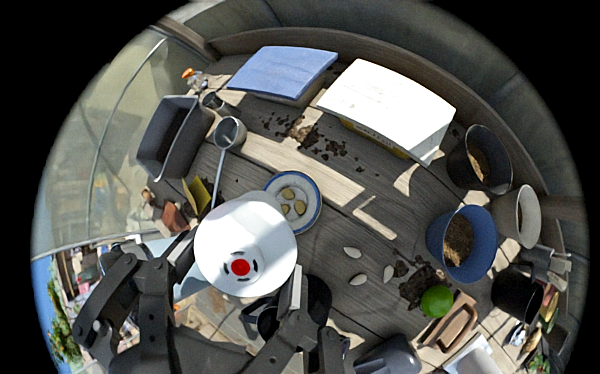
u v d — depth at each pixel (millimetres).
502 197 157
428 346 274
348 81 154
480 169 159
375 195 250
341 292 294
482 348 217
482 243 168
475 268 171
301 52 149
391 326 285
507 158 106
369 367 240
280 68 165
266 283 104
